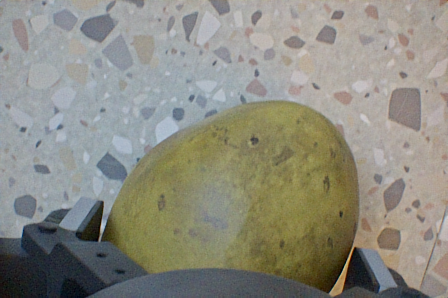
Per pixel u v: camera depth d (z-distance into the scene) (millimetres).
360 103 274
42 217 278
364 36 271
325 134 226
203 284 106
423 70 272
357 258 228
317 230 215
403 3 269
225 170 213
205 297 101
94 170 276
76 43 270
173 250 211
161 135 274
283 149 218
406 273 282
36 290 189
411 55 272
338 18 270
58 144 275
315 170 218
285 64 272
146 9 269
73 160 275
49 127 274
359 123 275
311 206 215
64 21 269
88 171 276
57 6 268
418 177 277
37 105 273
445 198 279
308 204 215
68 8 268
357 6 269
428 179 278
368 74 272
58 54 270
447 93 274
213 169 213
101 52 270
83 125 274
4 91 272
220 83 272
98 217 229
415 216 279
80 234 200
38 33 269
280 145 218
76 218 210
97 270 158
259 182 212
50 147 275
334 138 229
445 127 275
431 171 277
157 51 271
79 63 271
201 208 210
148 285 108
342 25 270
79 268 162
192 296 102
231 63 271
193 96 273
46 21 269
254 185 211
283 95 273
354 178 231
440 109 274
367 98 274
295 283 112
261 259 208
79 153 275
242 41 271
